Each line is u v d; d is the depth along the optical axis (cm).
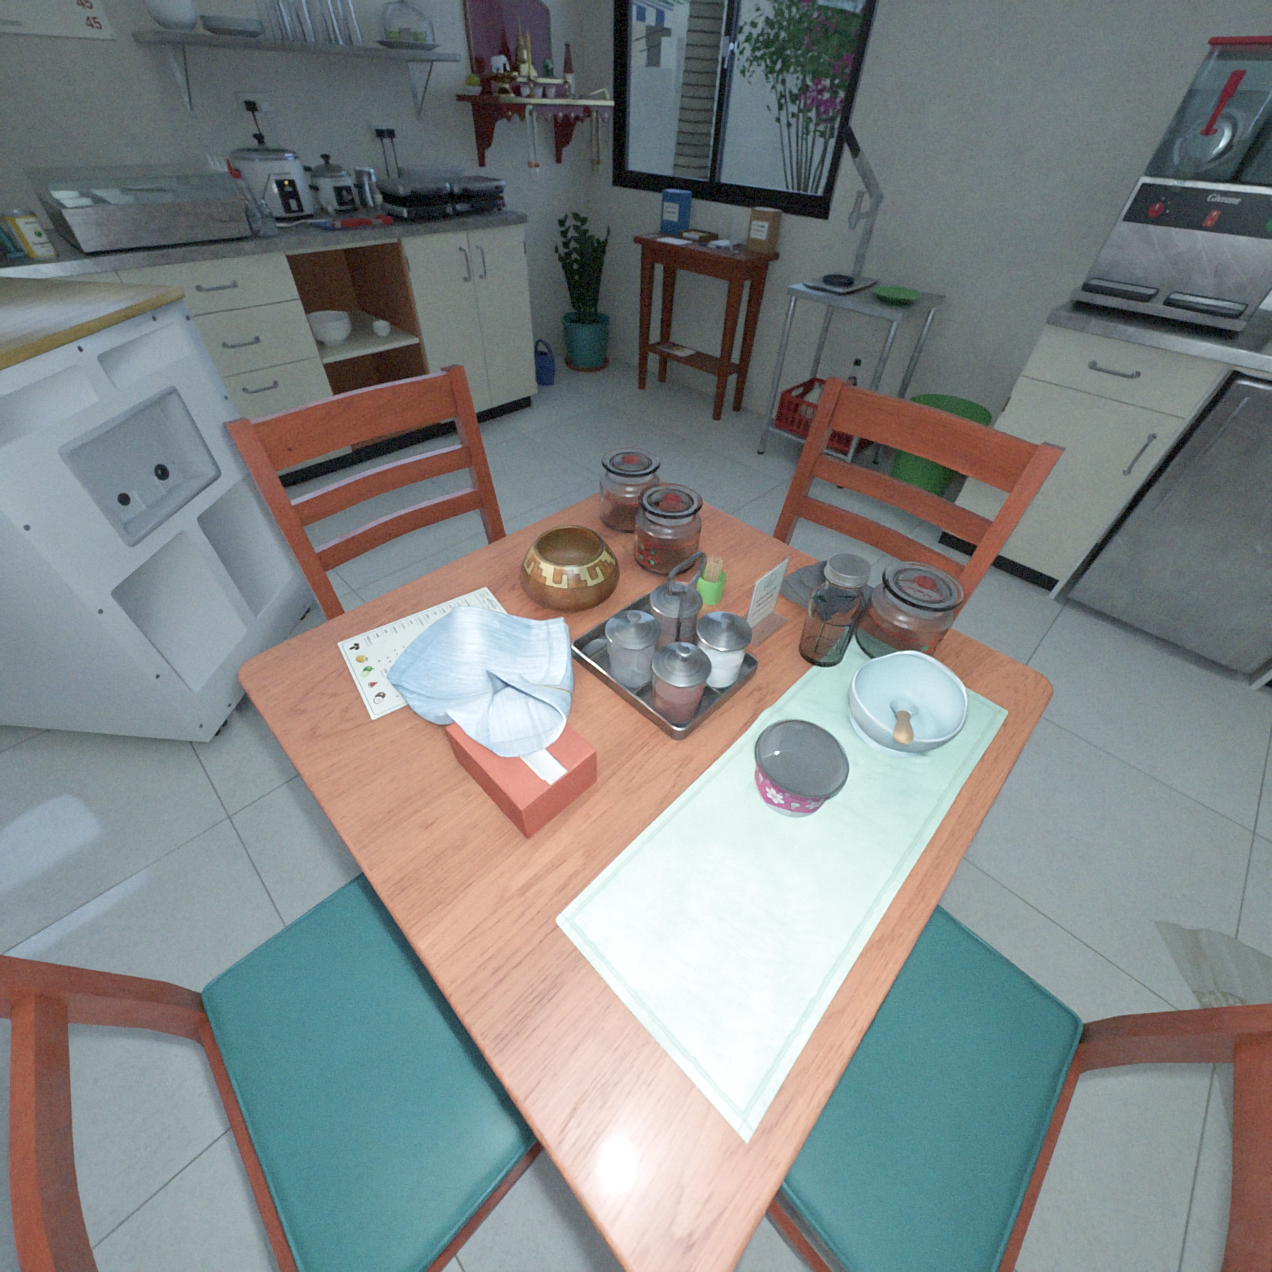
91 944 112.1
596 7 267.4
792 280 264.0
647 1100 40.0
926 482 232.3
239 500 144.7
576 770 53.2
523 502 237.1
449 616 72.8
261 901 118.9
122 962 110.0
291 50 194.9
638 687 67.4
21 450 94.4
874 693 66.2
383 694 65.6
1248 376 142.9
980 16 181.2
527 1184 89.4
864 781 59.2
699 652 61.2
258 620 155.1
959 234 211.8
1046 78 177.6
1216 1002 109.7
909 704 64.5
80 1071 97.8
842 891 50.9
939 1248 55.1
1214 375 144.8
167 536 124.0
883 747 61.7
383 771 58.4
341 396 92.4
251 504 149.1
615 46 271.9
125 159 195.1
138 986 60.5
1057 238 193.4
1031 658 178.7
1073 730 158.4
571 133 286.7
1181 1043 57.7
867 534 111.6
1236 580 161.2
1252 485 149.7
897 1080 64.7
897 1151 60.3
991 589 203.7
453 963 45.8
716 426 297.7
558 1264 83.4
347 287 262.0
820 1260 71.5
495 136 274.1
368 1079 63.0
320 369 219.8
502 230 242.1
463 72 251.5
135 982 60.5
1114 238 156.2
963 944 75.0
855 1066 65.4
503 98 237.3
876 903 50.2
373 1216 55.2
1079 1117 97.4
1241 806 142.5
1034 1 171.8
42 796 134.6
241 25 183.1
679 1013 43.7
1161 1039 59.2
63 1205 42.3
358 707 64.3
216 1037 65.7
